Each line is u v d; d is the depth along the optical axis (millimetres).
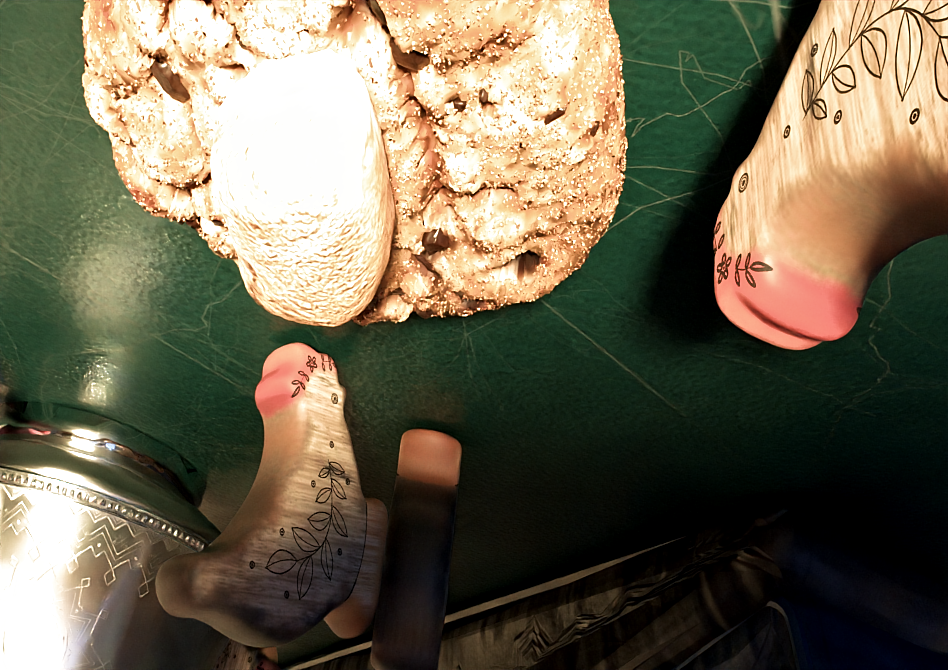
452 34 134
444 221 175
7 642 287
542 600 387
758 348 230
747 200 139
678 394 254
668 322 227
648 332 232
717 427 266
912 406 241
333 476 255
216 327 264
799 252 132
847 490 286
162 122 161
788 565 286
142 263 242
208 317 260
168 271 243
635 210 197
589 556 367
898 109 112
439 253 182
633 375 250
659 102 171
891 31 116
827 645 282
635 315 227
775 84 163
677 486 302
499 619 412
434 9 131
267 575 234
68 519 290
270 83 142
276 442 254
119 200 221
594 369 250
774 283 133
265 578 233
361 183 140
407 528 273
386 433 303
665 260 208
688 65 162
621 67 155
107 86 158
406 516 276
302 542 244
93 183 217
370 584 258
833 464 274
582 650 353
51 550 289
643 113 173
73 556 291
